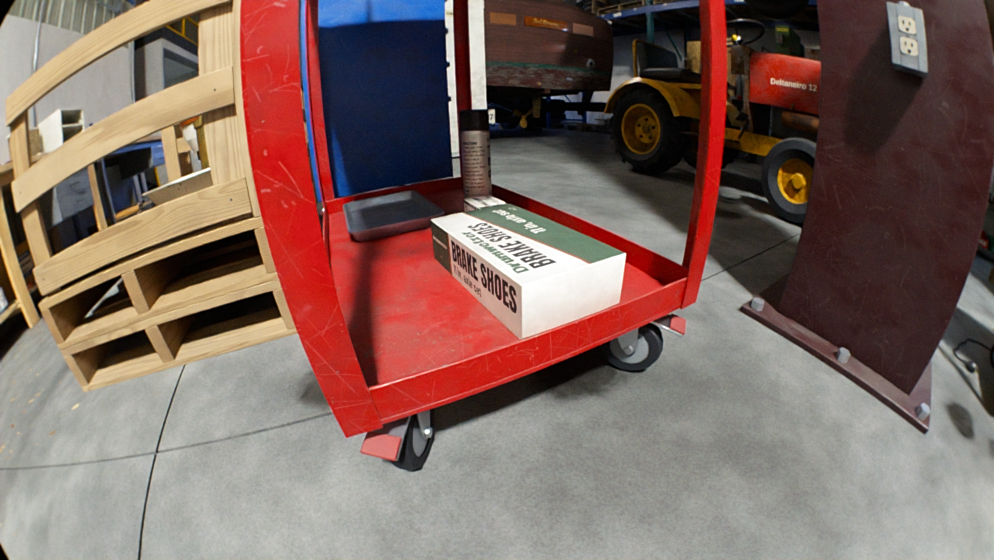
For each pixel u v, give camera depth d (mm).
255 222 501
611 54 3564
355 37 798
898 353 335
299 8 7478
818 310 506
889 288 349
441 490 348
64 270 279
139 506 218
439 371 286
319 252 198
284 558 240
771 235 1076
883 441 273
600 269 394
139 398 397
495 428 433
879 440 279
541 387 498
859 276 409
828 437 325
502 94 4133
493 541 291
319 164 829
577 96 7520
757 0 1629
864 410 339
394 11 808
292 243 187
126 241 365
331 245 670
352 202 877
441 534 297
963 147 144
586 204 1364
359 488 341
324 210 788
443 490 348
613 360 516
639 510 309
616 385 491
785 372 463
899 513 163
